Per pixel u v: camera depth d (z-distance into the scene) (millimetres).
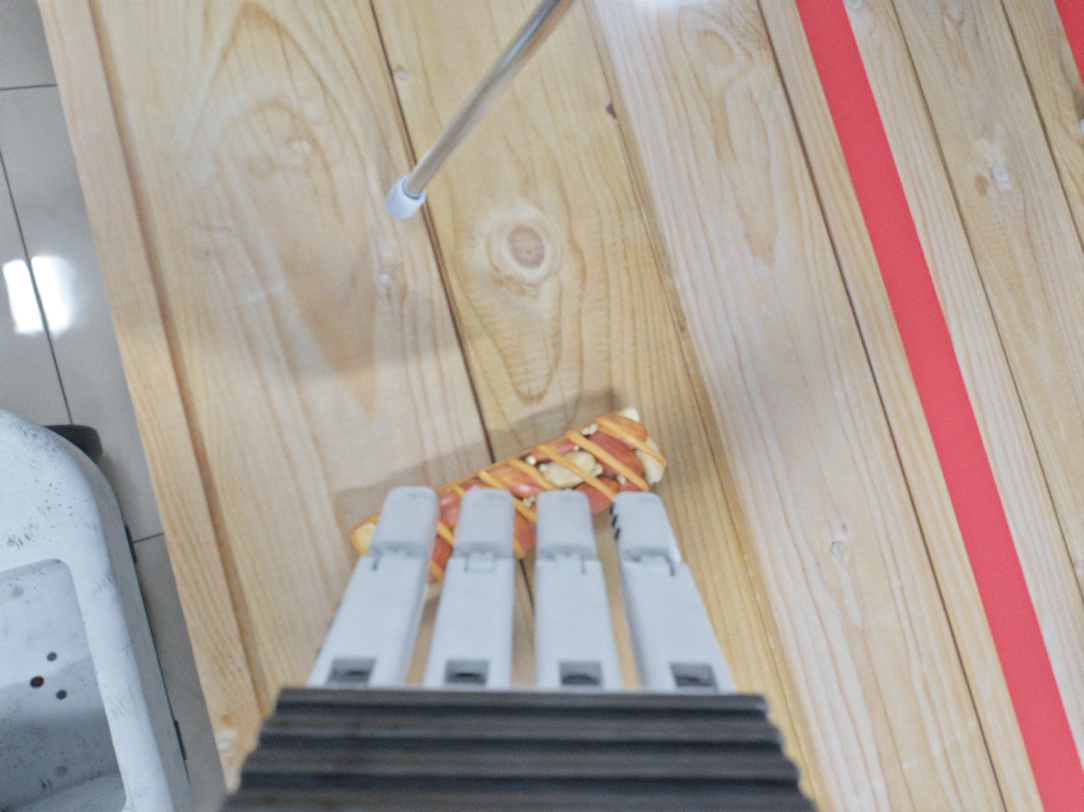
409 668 250
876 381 351
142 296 238
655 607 155
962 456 364
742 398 320
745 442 317
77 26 244
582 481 275
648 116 327
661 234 319
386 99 281
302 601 241
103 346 962
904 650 331
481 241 286
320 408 254
